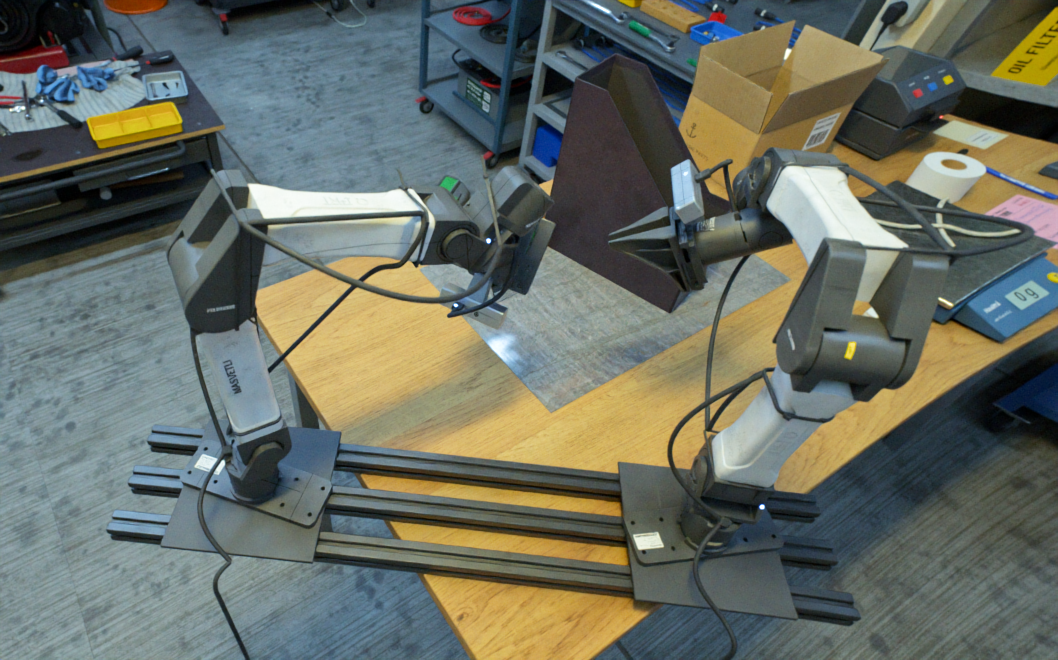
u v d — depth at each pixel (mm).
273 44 3897
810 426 667
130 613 1687
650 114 1177
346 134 3271
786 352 619
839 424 1065
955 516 1984
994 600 1832
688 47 2115
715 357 1151
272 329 1152
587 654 811
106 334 2317
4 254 2572
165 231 2708
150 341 2304
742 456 736
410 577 1777
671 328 1193
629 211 1160
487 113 3172
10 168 2194
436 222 670
